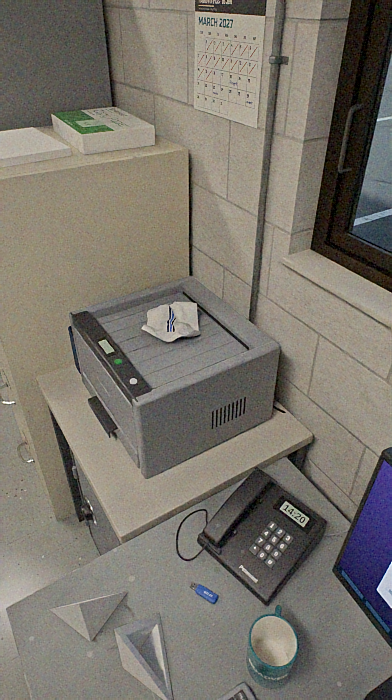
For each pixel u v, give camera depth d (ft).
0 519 6.153
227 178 4.101
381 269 3.341
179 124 4.482
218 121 3.954
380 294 3.252
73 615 2.717
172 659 2.753
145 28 4.456
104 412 4.020
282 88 3.232
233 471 3.775
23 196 3.785
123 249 4.524
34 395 4.870
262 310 4.290
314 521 3.200
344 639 2.840
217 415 3.743
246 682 2.665
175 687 2.645
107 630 2.876
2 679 4.746
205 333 4.013
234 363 3.540
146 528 3.446
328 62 3.001
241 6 3.310
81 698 2.606
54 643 2.821
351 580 2.636
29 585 5.477
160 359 3.735
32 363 4.653
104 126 4.294
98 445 3.989
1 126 4.941
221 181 4.192
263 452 3.930
